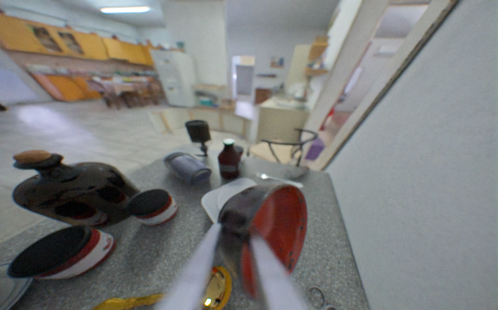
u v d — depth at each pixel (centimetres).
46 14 323.0
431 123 18.6
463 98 16.0
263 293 5.1
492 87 13.9
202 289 5.1
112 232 24.7
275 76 471.2
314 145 169.3
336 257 23.6
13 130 209.8
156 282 19.3
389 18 270.1
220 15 285.4
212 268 20.4
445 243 13.5
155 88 408.2
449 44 19.7
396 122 24.7
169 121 233.2
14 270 14.8
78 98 380.5
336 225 28.9
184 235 25.1
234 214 11.2
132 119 292.3
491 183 12.0
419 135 19.7
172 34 334.4
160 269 20.6
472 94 15.3
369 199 25.0
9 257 20.6
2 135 193.9
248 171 43.4
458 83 17.0
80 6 344.9
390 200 20.9
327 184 40.4
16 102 326.2
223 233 10.8
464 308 11.2
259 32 405.2
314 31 372.5
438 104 18.5
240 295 18.7
